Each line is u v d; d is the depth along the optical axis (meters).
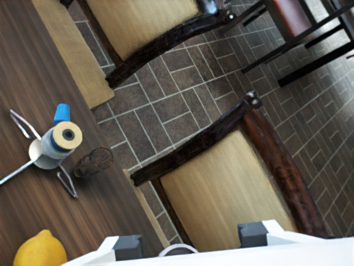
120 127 1.697
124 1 1.002
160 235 1.058
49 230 0.573
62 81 0.690
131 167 1.655
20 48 0.656
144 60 1.019
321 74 3.663
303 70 2.781
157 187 1.025
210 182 0.913
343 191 3.025
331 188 2.900
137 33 1.013
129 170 1.642
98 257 0.113
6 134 0.583
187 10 0.931
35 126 0.621
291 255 0.077
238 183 0.875
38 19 0.705
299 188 0.827
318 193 2.729
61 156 0.546
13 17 0.670
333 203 2.830
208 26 0.917
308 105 3.183
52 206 0.590
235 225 0.911
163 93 1.982
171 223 1.692
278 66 3.066
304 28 2.479
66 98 0.682
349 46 2.515
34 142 0.584
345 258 0.073
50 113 0.649
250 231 0.122
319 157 2.958
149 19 0.983
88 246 0.606
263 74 2.834
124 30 1.028
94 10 1.062
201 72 2.291
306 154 2.827
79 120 0.684
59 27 1.078
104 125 1.640
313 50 3.759
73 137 0.533
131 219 0.681
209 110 2.202
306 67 2.758
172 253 0.523
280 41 3.282
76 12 1.775
